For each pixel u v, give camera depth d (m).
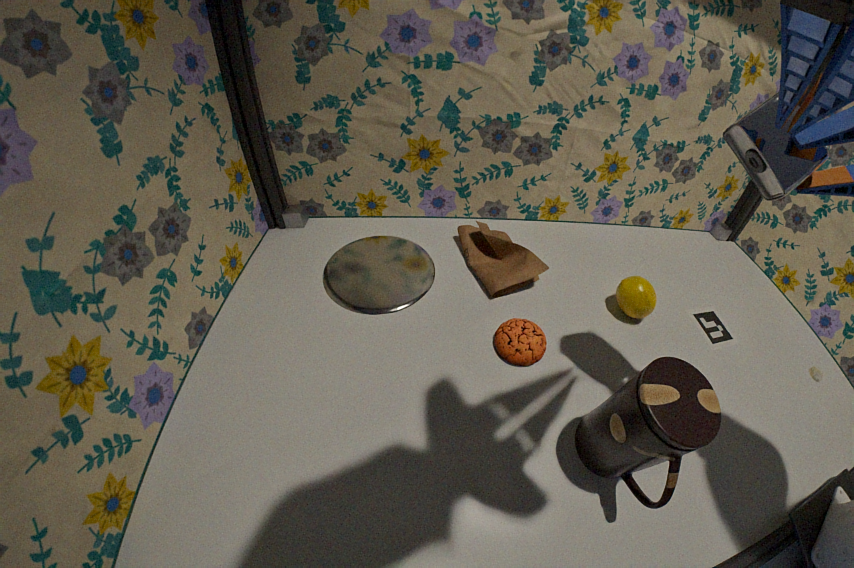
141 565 0.139
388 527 0.206
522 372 0.328
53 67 0.118
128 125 0.213
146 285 0.256
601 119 0.421
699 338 0.341
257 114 0.418
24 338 0.117
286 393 0.306
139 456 0.210
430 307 0.408
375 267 0.461
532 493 0.224
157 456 0.227
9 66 0.083
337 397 0.306
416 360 0.345
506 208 0.557
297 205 0.553
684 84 0.353
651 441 0.160
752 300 0.388
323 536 0.196
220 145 0.378
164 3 0.210
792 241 0.370
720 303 0.390
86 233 0.180
